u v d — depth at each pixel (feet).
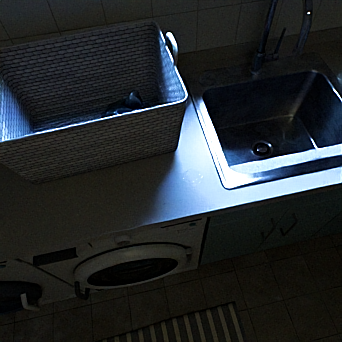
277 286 4.943
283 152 3.683
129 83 3.260
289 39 3.549
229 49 3.482
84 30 2.936
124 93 3.307
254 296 4.871
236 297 4.873
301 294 4.863
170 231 3.112
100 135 2.274
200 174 2.712
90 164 2.622
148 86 3.344
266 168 2.876
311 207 3.470
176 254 3.486
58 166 2.507
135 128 2.317
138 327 4.685
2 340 4.652
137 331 4.634
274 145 3.747
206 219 2.990
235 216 3.154
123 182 2.694
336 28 3.577
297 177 2.660
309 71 3.424
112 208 2.556
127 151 2.596
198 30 3.211
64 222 2.501
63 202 2.604
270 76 3.383
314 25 3.488
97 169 2.737
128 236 2.827
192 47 3.381
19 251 2.378
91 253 3.164
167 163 2.791
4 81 2.784
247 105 3.681
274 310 4.749
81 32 2.698
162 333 4.611
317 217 3.907
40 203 2.607
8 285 3.347
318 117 3.590
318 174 2.669
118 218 2.504
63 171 2.603
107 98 3.274
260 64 3.296
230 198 2.569
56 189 2.679
